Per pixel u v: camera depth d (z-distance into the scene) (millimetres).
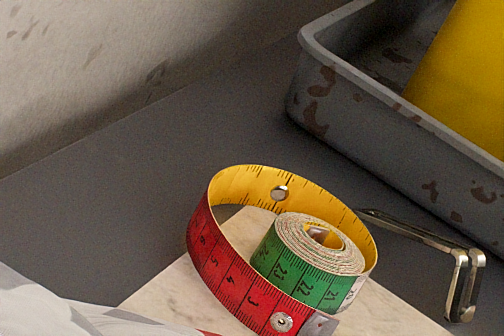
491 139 525
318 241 416
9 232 370
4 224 372
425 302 451
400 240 484
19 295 295
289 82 567
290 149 507
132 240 397
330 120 517
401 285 454
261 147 496
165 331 343
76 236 384
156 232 407
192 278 392
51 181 404
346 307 417
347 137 516
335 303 408
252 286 379
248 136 499
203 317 377
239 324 383
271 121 522
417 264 474
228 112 510
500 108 519
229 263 384
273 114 529
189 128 481
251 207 449
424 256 482
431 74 526
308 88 515
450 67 521
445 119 528
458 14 516
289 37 615
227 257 384
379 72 621
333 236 416
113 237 393
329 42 551
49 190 399
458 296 442
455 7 520
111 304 363
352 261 407
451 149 497
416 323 433
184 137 473
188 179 447
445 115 528
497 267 504
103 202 408
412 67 650
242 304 382
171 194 432
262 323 380
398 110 497
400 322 429
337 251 406
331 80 509
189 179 447
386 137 508
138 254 391
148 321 355
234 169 430
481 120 523
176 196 433
